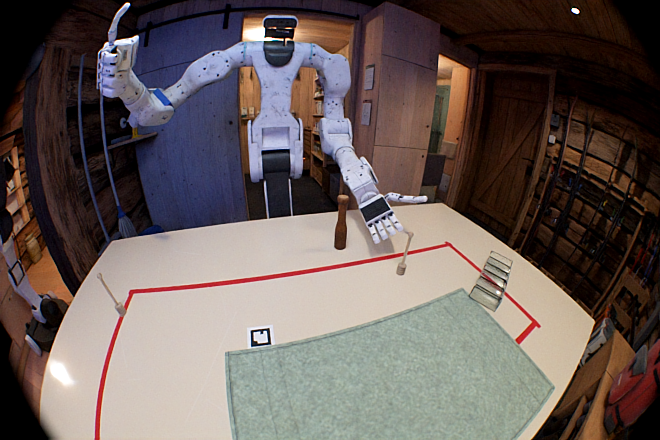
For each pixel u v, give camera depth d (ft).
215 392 0.720
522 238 6.137
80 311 0.747
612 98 1.669
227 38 3.516
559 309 1.158
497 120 6.597
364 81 5.046
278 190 2.840
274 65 1.935
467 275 1.589
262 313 1.185
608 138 2.346
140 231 4.443
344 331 1.121
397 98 4.722
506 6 2.176
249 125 2.322
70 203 1.691
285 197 2.907
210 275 1.405
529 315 1.162
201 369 0.802
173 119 4.046
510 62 4.723
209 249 1.675
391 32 3.736
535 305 1.241
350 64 5.134
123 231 3.314
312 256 1.716
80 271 1.887
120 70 0.666
